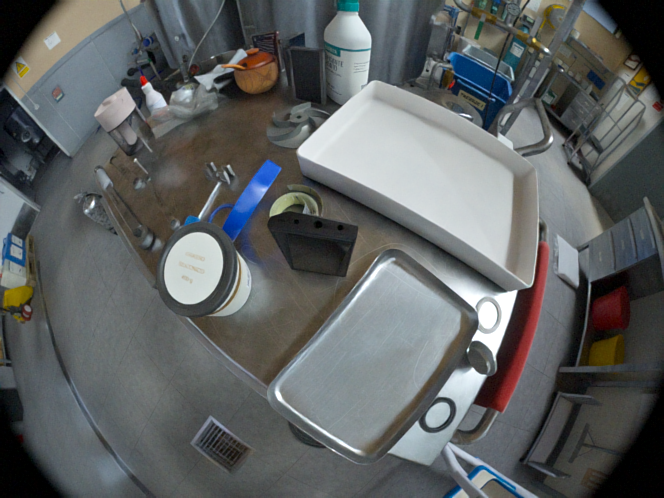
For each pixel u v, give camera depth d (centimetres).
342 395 20.8
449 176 30.5
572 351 83.9
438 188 29.7
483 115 113.1
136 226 26.9
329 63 30.4
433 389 19.9
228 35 120.9
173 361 94.8
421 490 64.2
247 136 34.5
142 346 96.3
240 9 98.6
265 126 35.2
